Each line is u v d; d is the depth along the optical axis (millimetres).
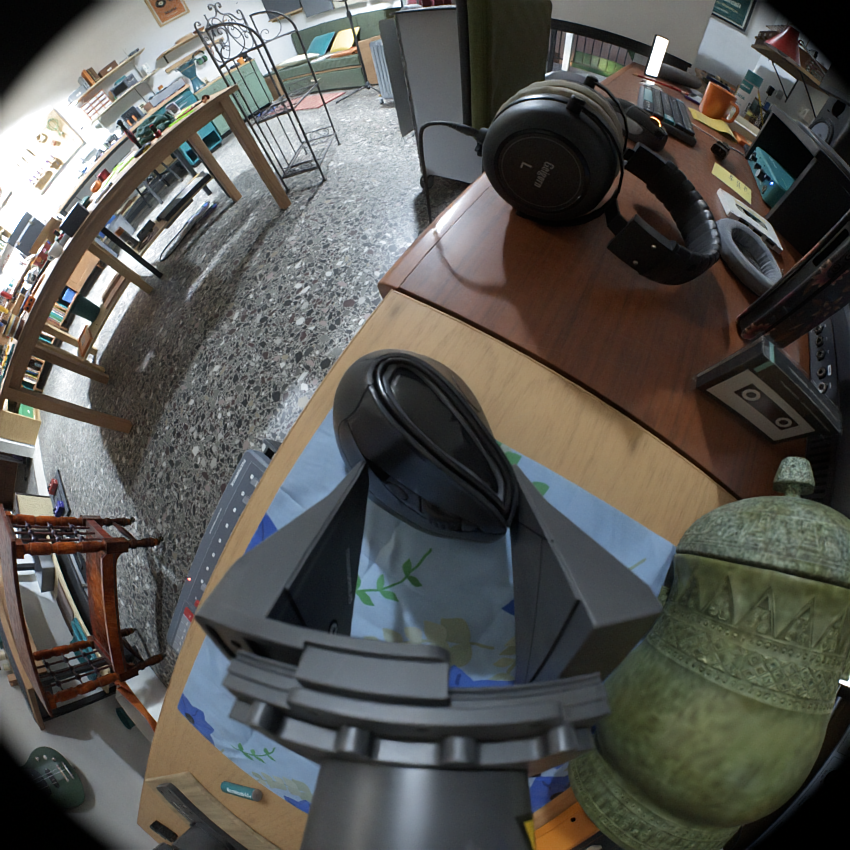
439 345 180
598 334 171
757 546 66
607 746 67
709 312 166
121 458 1081
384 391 101
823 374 113
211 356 1121
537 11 213
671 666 73
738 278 167
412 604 147
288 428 992
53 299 492
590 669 55
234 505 414
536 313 179
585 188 138
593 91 110
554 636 62
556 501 152
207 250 1338
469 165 983
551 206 165
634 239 139
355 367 123
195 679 140
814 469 106
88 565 659
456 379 138
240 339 1117
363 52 1395
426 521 118
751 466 136
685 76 291
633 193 201
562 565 66
